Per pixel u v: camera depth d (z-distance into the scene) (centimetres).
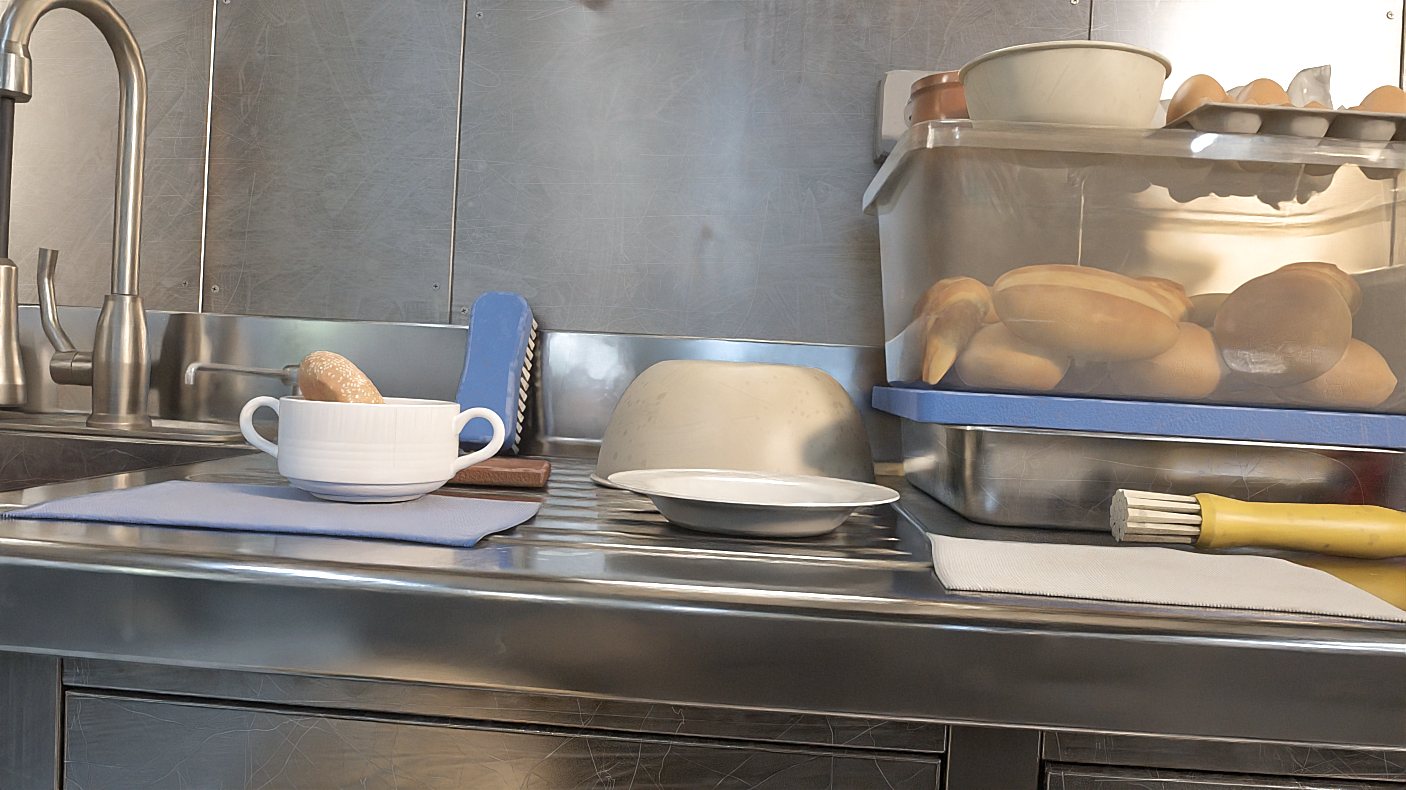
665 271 104.0
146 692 47.2
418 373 103.9
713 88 103.3
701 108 103.4
